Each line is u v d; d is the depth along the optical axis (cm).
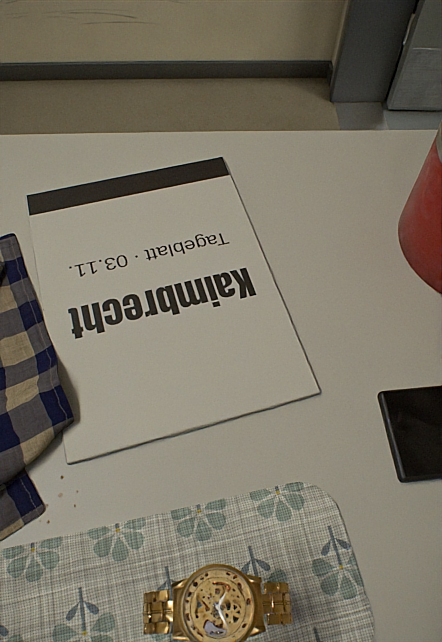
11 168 54.6
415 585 36.4
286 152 57.0
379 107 171.9
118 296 46.6
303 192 54.2
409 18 149.1
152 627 27.4
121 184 53.1
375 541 37.8
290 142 57.7
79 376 42.7
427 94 165.4
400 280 49.1
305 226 52.0
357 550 37.5
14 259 48.8
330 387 43.6
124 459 40.2
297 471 40.1
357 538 37.9
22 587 35.4
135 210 51.5
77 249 49.0
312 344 45.5
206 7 156.7
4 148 56.0
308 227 51.9
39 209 51.2
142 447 40.7
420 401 42.2
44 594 35.3
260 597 27.7
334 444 41.2
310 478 39.9
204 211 51.7
